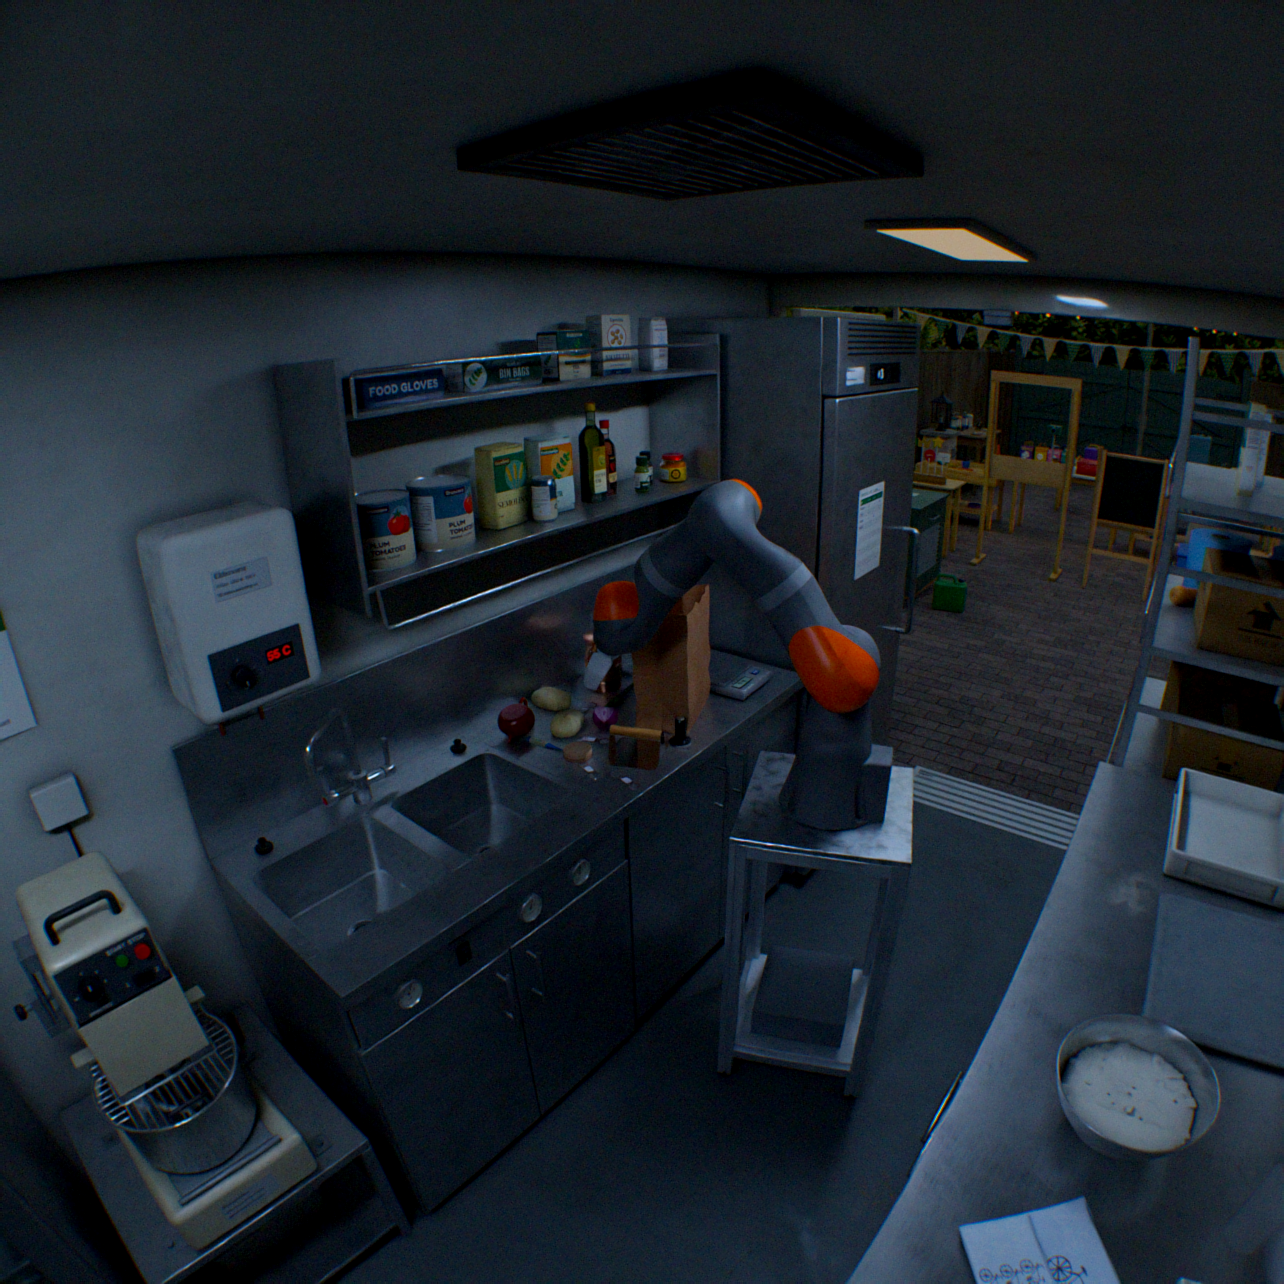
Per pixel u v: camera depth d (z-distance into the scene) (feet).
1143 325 43.767
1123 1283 2.287
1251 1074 3.097
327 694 5.871
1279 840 4.802
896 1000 7.431
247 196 2.832
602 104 2.106
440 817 6.559
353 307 5.284
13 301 3.476
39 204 2.167
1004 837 9.838
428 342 5.880
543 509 6.363
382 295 5.442
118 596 4.448
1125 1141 2.747
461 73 1.738
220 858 5.323
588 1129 6.214
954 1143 3.118
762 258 7.310
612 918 6.339
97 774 4.534
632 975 6.840
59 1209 3.254
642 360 7.293
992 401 19.863
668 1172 5.780
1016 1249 2.521
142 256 3.775
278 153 2.264
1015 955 7.822
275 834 5.630
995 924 8.321
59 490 3.996
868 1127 6.049
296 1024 5.373
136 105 1.519
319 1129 4.684
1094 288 7.036
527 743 6.919
